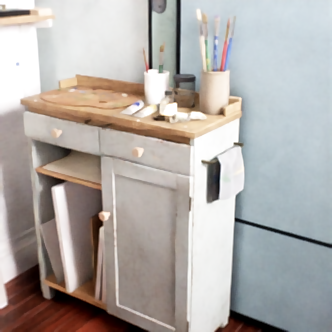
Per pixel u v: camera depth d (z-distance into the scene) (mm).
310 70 1581
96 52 2090
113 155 1692
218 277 1841
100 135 1699
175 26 1827
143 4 1908
